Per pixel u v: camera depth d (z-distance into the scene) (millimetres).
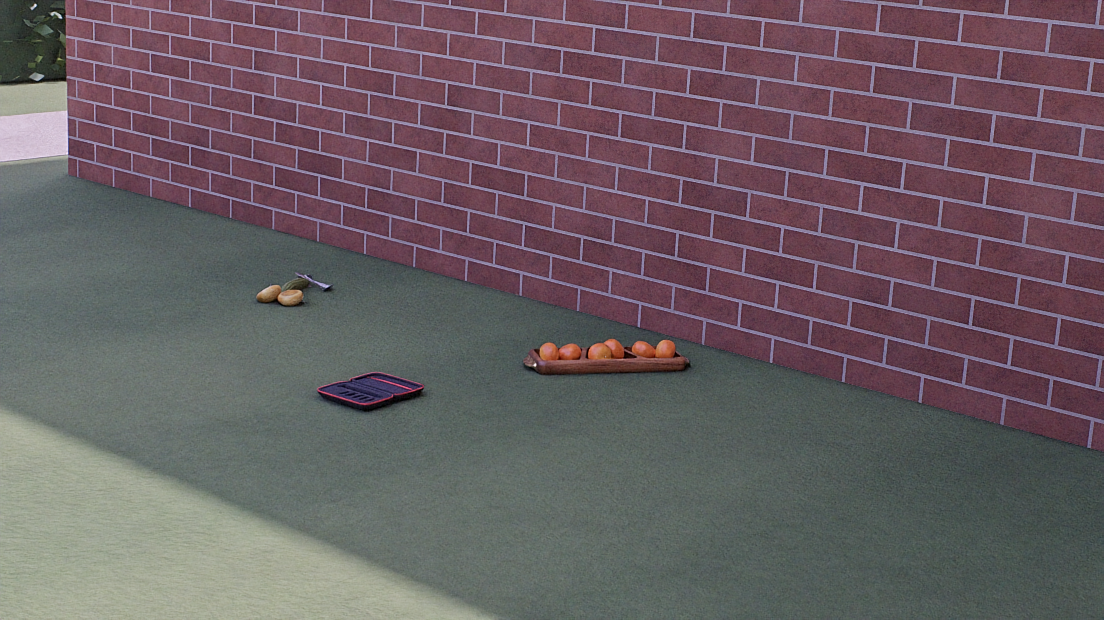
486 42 5246
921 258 4403
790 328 4692
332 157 5768
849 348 4581
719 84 4721
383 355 4626
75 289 5113
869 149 4452
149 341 4638
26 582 3137
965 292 4337
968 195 4291
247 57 5969
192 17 6127
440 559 3335
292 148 5890
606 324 5045
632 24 4880
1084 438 4191
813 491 3800
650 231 4951
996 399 4327
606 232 5057
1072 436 4210
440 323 4962
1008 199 4224
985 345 4324
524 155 5217
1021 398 4282
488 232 5361
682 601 3206
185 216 6147
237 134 6066
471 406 4247
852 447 4099
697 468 3903
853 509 3707
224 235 5892
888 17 4359
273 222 6013
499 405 4266
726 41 4685
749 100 4666
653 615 3140
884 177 4436
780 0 4555
